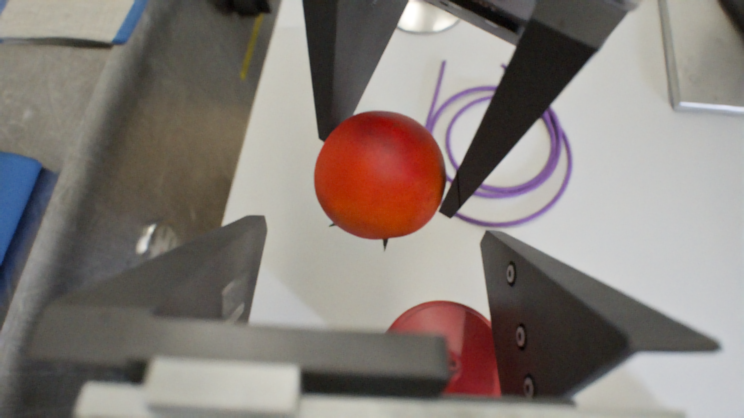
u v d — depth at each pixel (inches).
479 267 13.85
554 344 4.31
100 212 13.55
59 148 12.19
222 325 2.81
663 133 14.92
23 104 12.85
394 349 2.80
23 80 13.18
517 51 4.62
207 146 19.75
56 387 12.36
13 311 10.78
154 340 2.71
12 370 10.87
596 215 14.12
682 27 15.82
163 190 16.76
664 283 13.23
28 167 11.48
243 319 5.72
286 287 14.12
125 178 14.55
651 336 3.19
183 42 17.03
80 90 12.84
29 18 13.78
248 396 2.56
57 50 13.48
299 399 2.75
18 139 12.42
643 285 13.26
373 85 16.50
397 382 2.86
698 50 15.43
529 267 5.07
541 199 14.46
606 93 15.62
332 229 14.67
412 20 17.13
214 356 2.68
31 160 11.54
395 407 2.77
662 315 3.65
